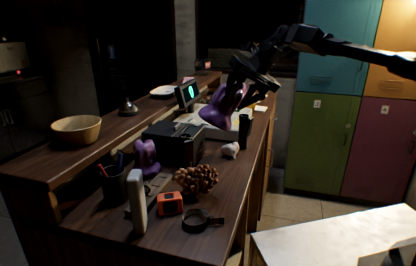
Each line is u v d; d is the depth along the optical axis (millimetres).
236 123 1166
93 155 747
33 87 2886
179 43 2542
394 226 679
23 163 686
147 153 840
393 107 1814
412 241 476
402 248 508
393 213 727
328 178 2142
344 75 1826
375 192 2077
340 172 2096
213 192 796
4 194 669
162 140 907
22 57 2894
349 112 1908
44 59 3051
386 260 500
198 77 1789
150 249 593
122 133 879
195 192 743
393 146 1910
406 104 1785
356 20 1685
